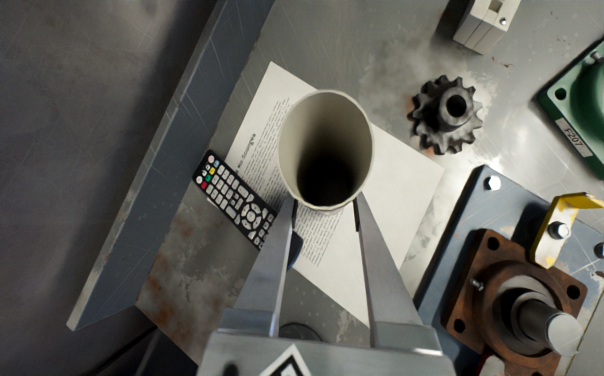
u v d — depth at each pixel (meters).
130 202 0.287
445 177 0.318
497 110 0.315
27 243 0.233
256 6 0.342
